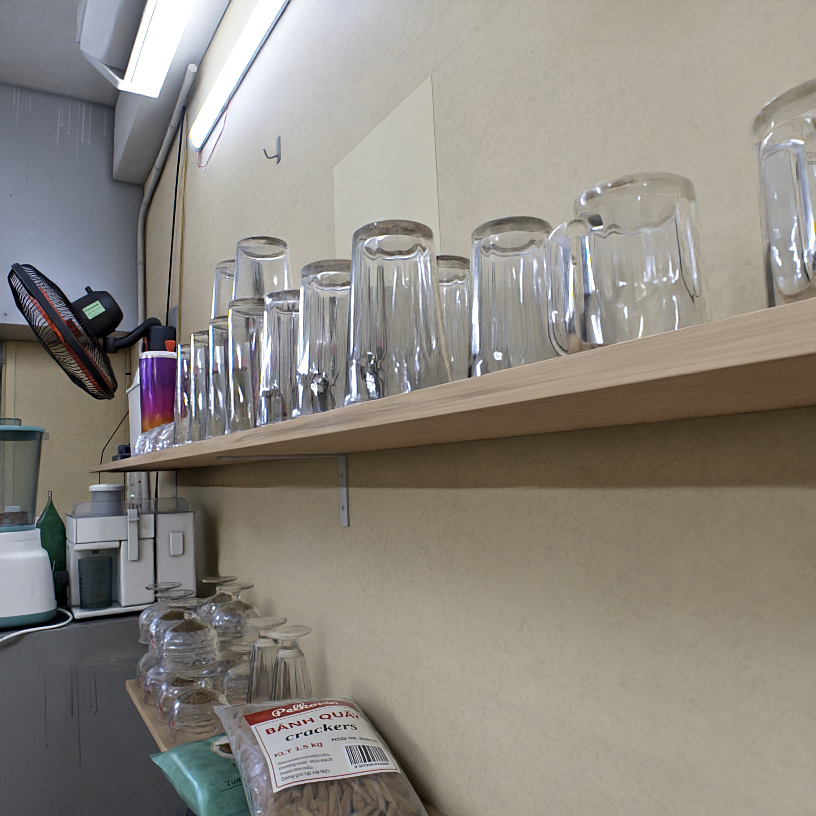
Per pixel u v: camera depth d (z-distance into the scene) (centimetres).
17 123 223.1
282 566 112.8
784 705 39.1
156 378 124.7
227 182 146.6
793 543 39.1
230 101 146.7
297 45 111.6
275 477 116.2
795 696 38.6
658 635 47.4
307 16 108.1
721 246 43.6
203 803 67.2
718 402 32.1
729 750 42.2
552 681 56.6
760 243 41.2
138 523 134.3
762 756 40.2
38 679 118.2
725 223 43.3
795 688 38.6
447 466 70.9
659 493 47.7
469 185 68.3
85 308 176.1
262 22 121.8
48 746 117.7
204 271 162.3
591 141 53.7
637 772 48.5
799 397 31.2
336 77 97.4
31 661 117.9
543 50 58.7
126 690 126.4
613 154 51.7
